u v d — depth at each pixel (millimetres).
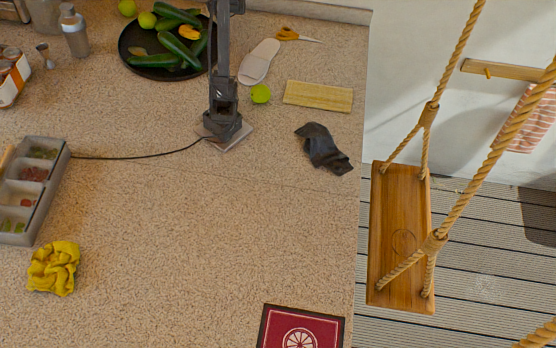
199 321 1300
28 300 1305
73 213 1463
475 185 1168
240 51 1916
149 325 1286
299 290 1366
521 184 2765
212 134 1651
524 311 2351
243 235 1454
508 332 2287
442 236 1371
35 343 1243
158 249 1412
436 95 1630
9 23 1931
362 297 2344
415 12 1989
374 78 2299
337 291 1370
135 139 1637
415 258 1494
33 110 1683
